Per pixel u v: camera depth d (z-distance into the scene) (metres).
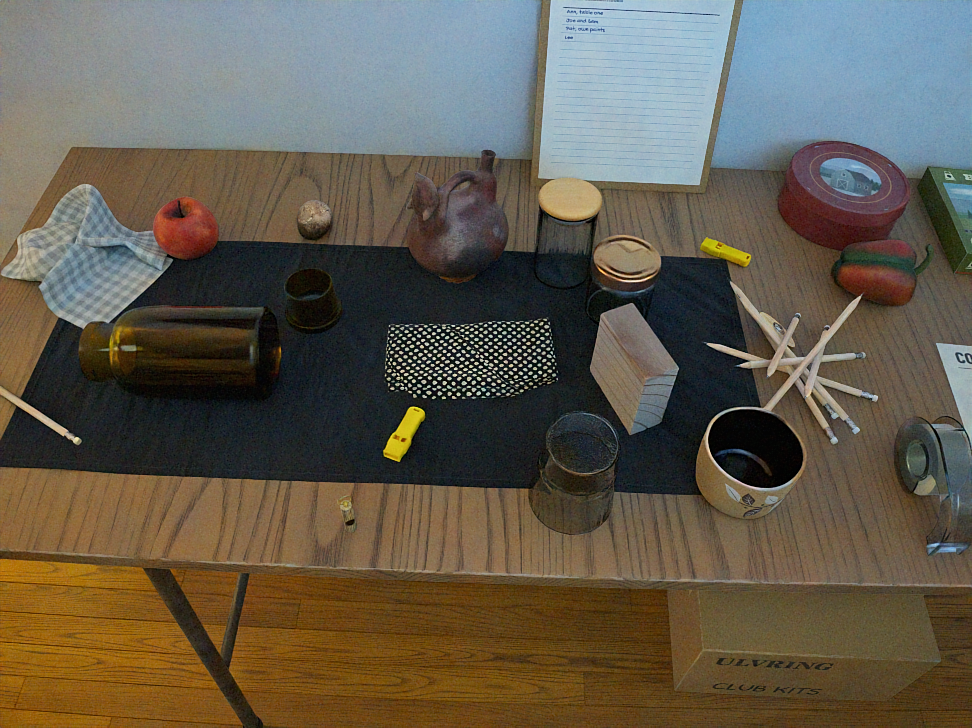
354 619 1.437
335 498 0.737
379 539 0.712
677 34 0.913
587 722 1.331
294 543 0.707
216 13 0.940
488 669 1.385
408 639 1.416
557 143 0.998
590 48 0.926
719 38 0.914
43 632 1.401
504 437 0.783
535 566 0.699
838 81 0.984
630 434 0.787
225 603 1.449
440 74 0.998
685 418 0.803
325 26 0.951
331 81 1.009
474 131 1.062
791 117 1.027
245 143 1.086
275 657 1.388
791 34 0.939
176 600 0.933
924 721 1.335
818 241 0.972
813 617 1.241
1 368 0.825
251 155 1.067
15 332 0.857
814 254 0.966
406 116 1.047
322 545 0.707
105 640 1.397
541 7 0.925
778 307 0.907
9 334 0.855
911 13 0.910
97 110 1.049
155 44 0.973
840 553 0.712
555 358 0.850
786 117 1.028
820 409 0.815
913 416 0.812
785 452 0.734
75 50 0.980
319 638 1.412
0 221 1.206
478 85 1.008
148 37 0.966
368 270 0.929
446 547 0.708
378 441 0.777
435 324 0.865
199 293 0.899
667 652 1.410
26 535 0.704
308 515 0.725
